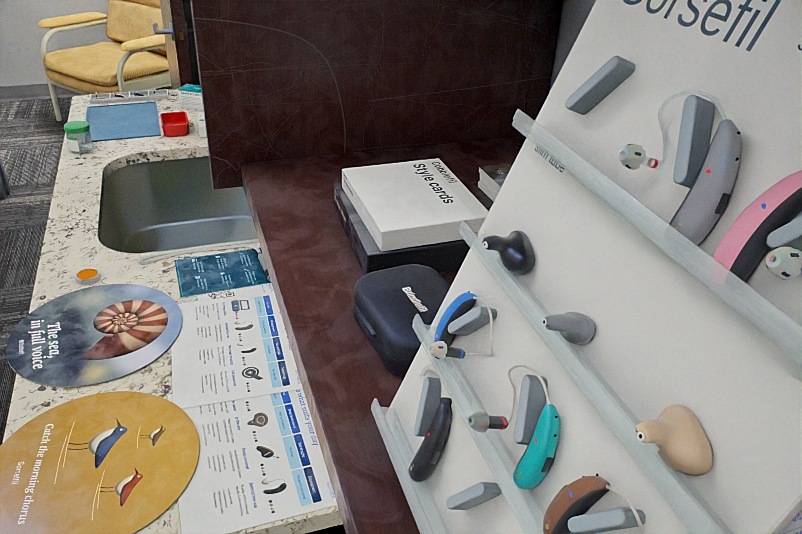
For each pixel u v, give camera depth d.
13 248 3.134
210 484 0.945
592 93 0.258
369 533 0.306
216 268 1.392
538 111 0.693
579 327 0.241
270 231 0.524
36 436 1.003
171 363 1.151
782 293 0.185
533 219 0.285
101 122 2.018
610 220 0.247
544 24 0.646
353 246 0.500
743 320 0.194
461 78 0.649
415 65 0.628
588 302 0.248
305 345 0.413
